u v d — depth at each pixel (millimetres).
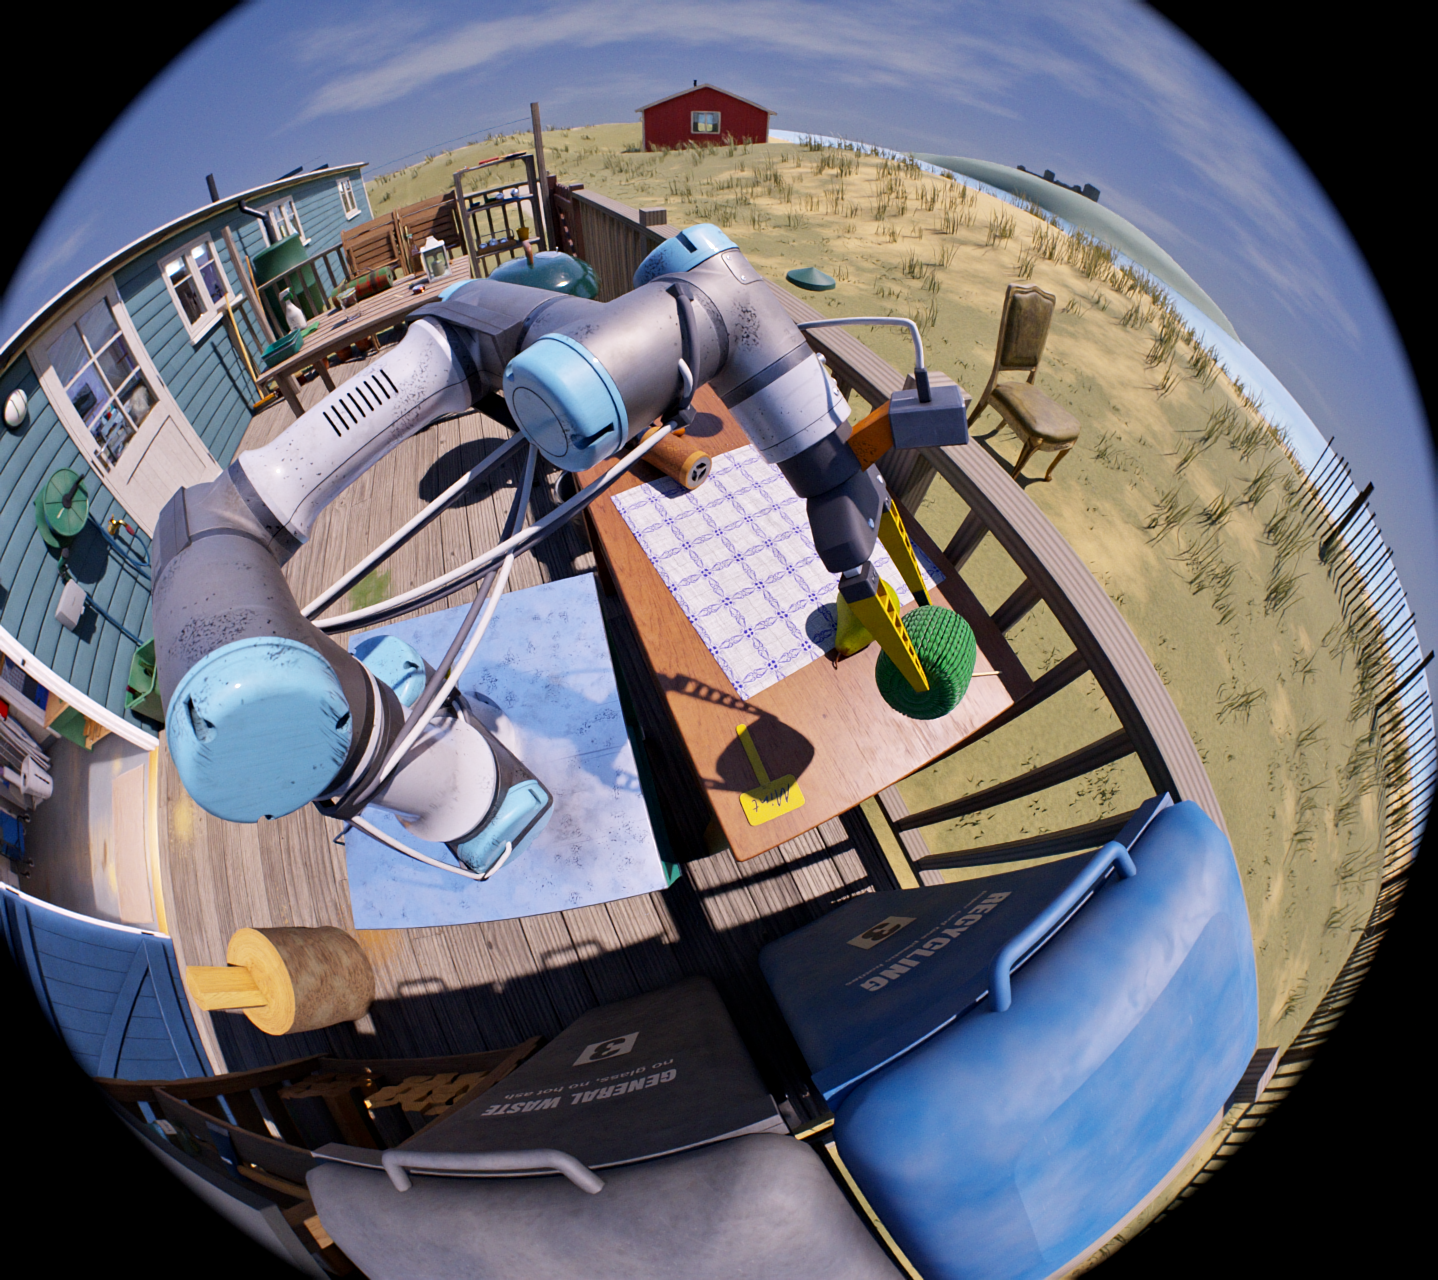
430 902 405
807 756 467
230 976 491
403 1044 788
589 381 164
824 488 256
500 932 1021
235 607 108
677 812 1220
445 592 206
